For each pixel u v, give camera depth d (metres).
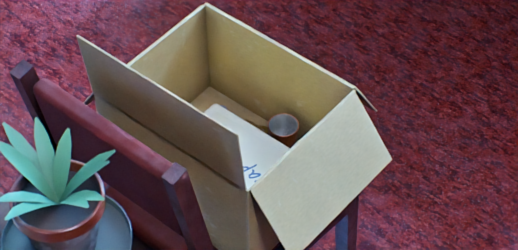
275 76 2.302
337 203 2.126
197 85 2.439
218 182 2.059
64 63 3.202
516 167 2.947
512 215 2.849
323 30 3.278
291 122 2.336
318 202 2.100
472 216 2.848
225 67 2.398
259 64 2.314
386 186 2.911
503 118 3.056
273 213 2.040
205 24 2.353
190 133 2.002
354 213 2.396
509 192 2.895
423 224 2.833
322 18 3.310
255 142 2.266
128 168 1.921
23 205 1.515
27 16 3.326
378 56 3.209
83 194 1.527
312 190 2.093
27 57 3.219
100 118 1.926
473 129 3.032
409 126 3.041
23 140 1.583
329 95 2.223
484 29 3.274
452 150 2.986
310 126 2.323
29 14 3.332
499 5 3.338
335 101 2.222
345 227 2.409
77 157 2.068
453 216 2.848
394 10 3.328
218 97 2.457
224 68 2.403
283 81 2.294
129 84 2.033
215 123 1.914
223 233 2.157
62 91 1.967
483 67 3.178
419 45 3.235
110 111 2.167
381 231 2.821
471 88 3.127
